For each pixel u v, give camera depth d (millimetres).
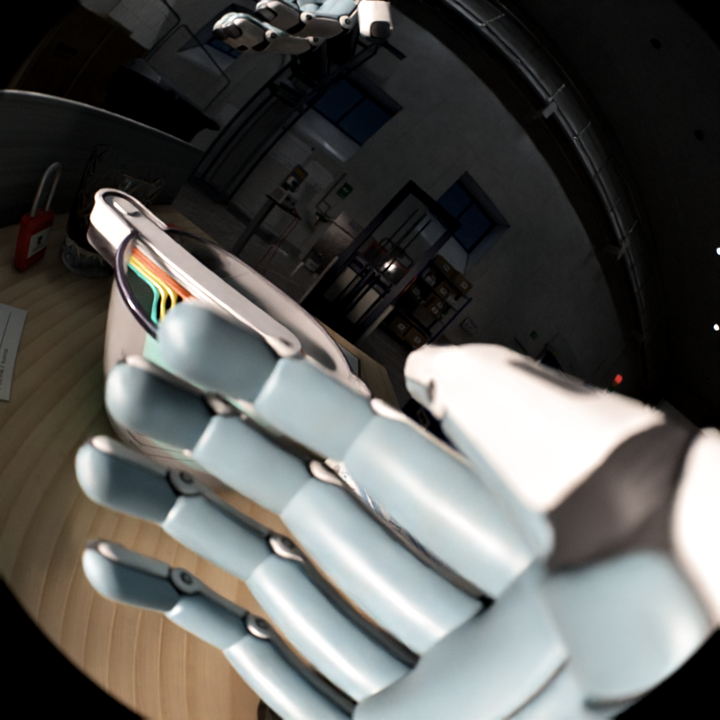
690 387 8994
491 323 6731
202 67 3080
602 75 3363
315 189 4823
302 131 4278
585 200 5729
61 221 135
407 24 3386
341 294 2408
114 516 71
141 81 743
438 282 5691
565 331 7373
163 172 295
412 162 4888
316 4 84
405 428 50
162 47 2395
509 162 5112
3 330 51
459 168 5059
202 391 53
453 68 4015
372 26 74
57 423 71
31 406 58
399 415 55
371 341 4429
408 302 6118
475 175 5163
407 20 3327
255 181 4524
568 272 6546
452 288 6160
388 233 5428
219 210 3796
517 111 4572
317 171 4680
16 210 64
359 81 4273
